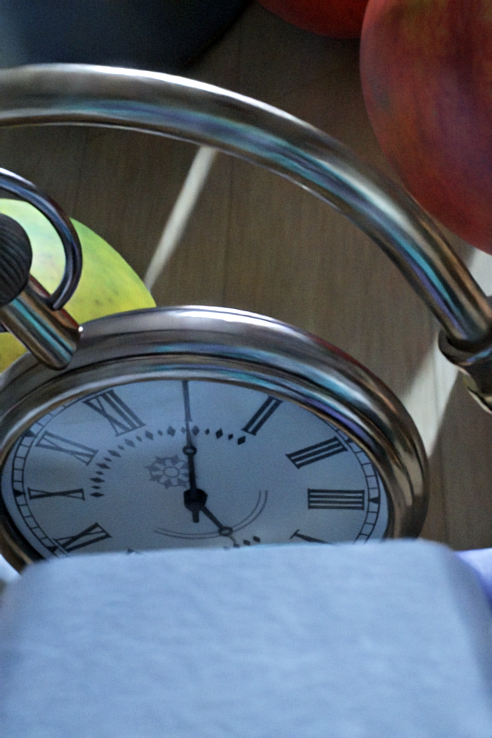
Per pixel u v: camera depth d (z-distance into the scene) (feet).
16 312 0.511
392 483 0.549
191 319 0.521
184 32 1.262
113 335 0.522
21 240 0.501
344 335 0.959
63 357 0.524
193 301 1.070
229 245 1.090
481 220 0.798
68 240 0.496
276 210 1.086
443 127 0.768
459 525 0.810
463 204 0.795
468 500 0.818
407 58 0.769
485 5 0.740
